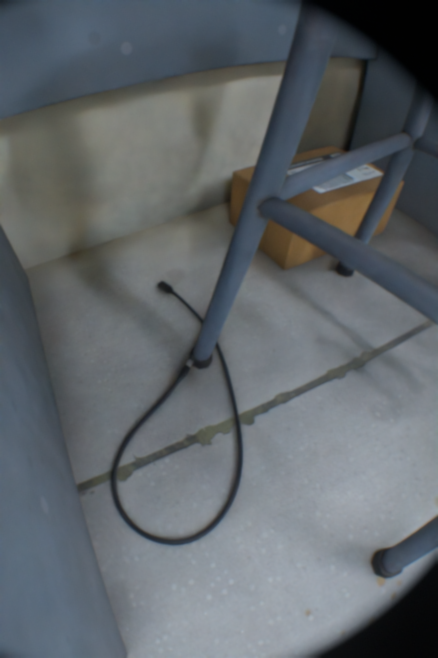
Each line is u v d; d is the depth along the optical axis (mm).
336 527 268
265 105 508
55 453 296
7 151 425
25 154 437
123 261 548
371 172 467
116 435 353
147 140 487
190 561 268
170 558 272
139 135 477
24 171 453
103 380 401
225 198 620
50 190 488
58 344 447
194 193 587
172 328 441
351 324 408
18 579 136
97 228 566
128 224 583
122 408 373
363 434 318
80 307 489
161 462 329
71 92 366
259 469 312
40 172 463
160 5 324
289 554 261
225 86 464
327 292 449
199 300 468
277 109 172
